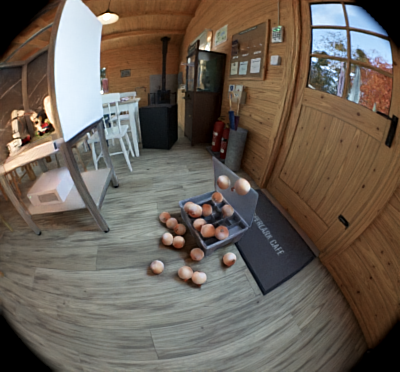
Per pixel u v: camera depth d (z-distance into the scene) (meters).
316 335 0.302
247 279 0.681
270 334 0.399
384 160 0.305
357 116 0.411
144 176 1.426
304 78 0.662
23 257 0.409
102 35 1.825
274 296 0.580
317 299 0.500
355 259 0.454
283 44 0.642
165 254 0.790
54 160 1.694
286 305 0.522
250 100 1.274
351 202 0.547
